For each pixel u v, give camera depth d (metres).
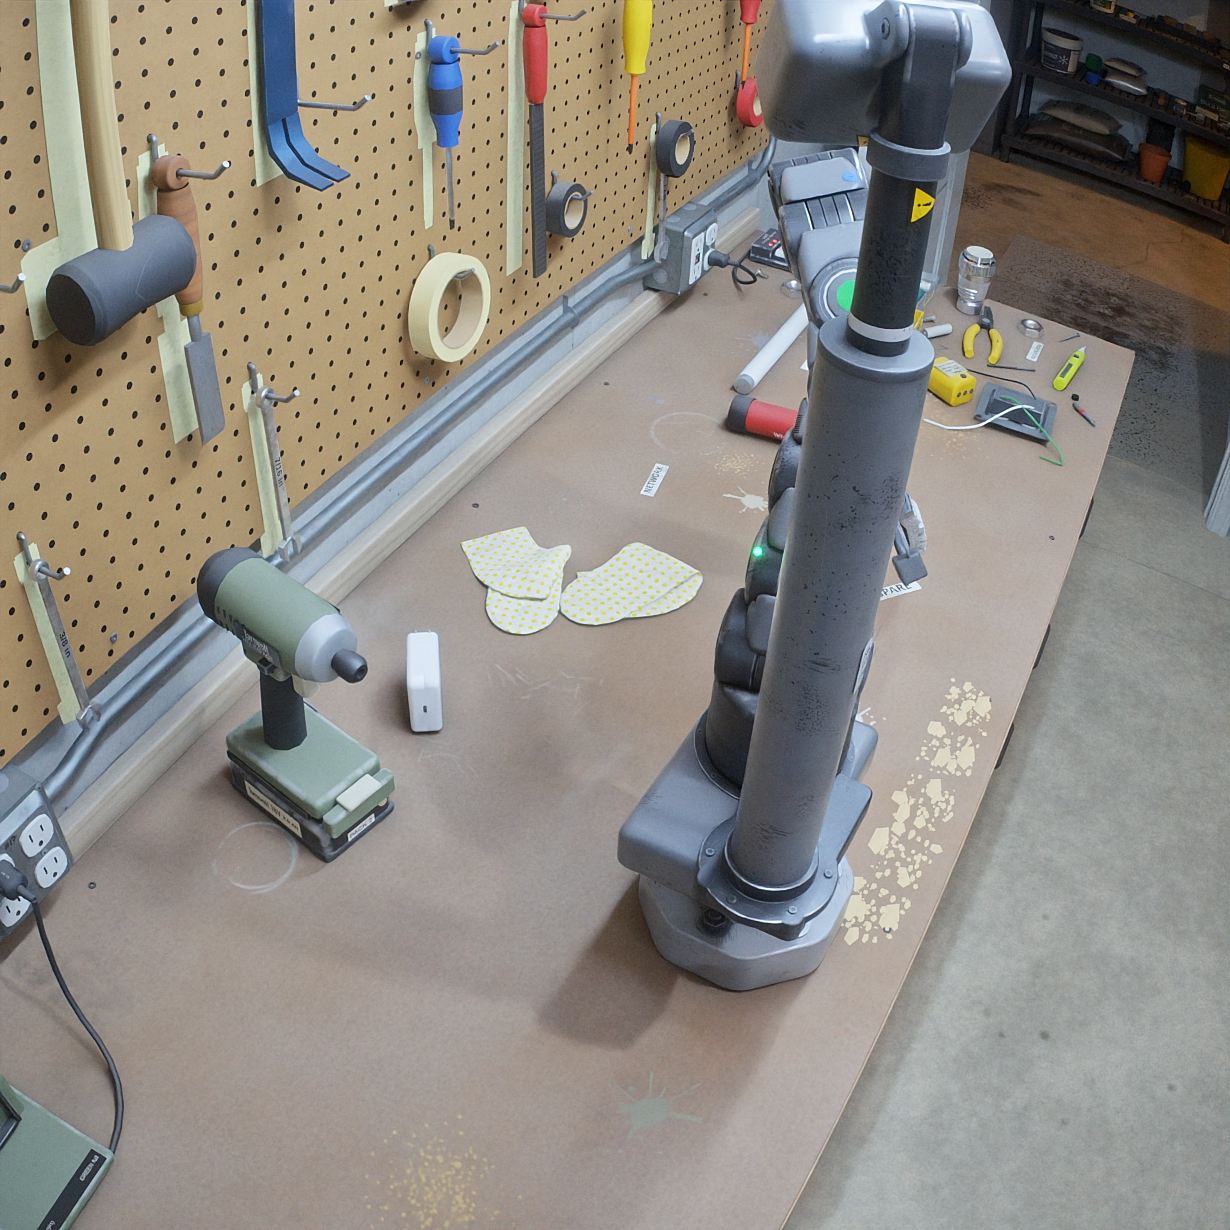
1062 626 2.640
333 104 0.864
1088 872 2.141
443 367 1.245
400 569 1.278
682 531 1.344
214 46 0.776
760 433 1.471
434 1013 0.904
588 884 1.001
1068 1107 1.784
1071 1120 1.765
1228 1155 1.685
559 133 1.266
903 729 1.142
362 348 1.104
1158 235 4.457
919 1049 1.873
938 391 1.572
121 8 0.678
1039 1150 1.728
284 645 0.871
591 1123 0.843
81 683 0.887
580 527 1.341
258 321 0.957
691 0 1.413
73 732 0.959
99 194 0.692
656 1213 0.792
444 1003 0.912
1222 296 4.087
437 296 1.123
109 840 1.002
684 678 1.179
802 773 0.682
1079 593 2.728
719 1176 0.814
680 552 1.317
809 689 0.639
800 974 0.933
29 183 0.682
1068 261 4.111
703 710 1.150
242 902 0.967
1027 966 1.990
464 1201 0.792
